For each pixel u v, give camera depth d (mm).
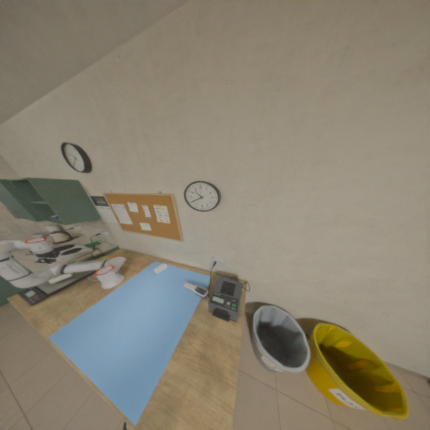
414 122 347
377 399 621
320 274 704
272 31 355
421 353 729
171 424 376
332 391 675
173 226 941
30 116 909
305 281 768
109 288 891
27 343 1020
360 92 354
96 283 939
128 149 744
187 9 391
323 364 669
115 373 480
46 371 863
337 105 380
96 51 520
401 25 288
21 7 394
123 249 1467
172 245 1096
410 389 782
